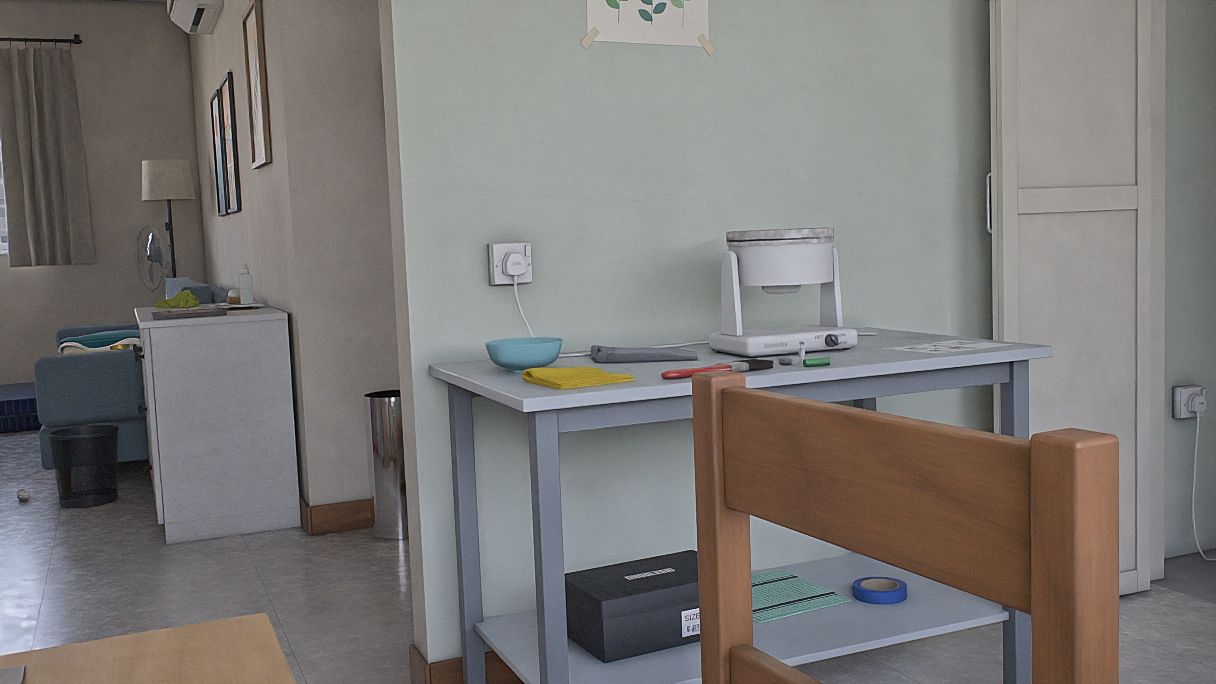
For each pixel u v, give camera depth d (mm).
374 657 2757
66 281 7387
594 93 2500
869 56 2772
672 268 2603
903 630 2237
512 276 2418
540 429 1872
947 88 2869
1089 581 625
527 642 2255
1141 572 2979
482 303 2433
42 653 730
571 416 1904
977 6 2889
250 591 3320
